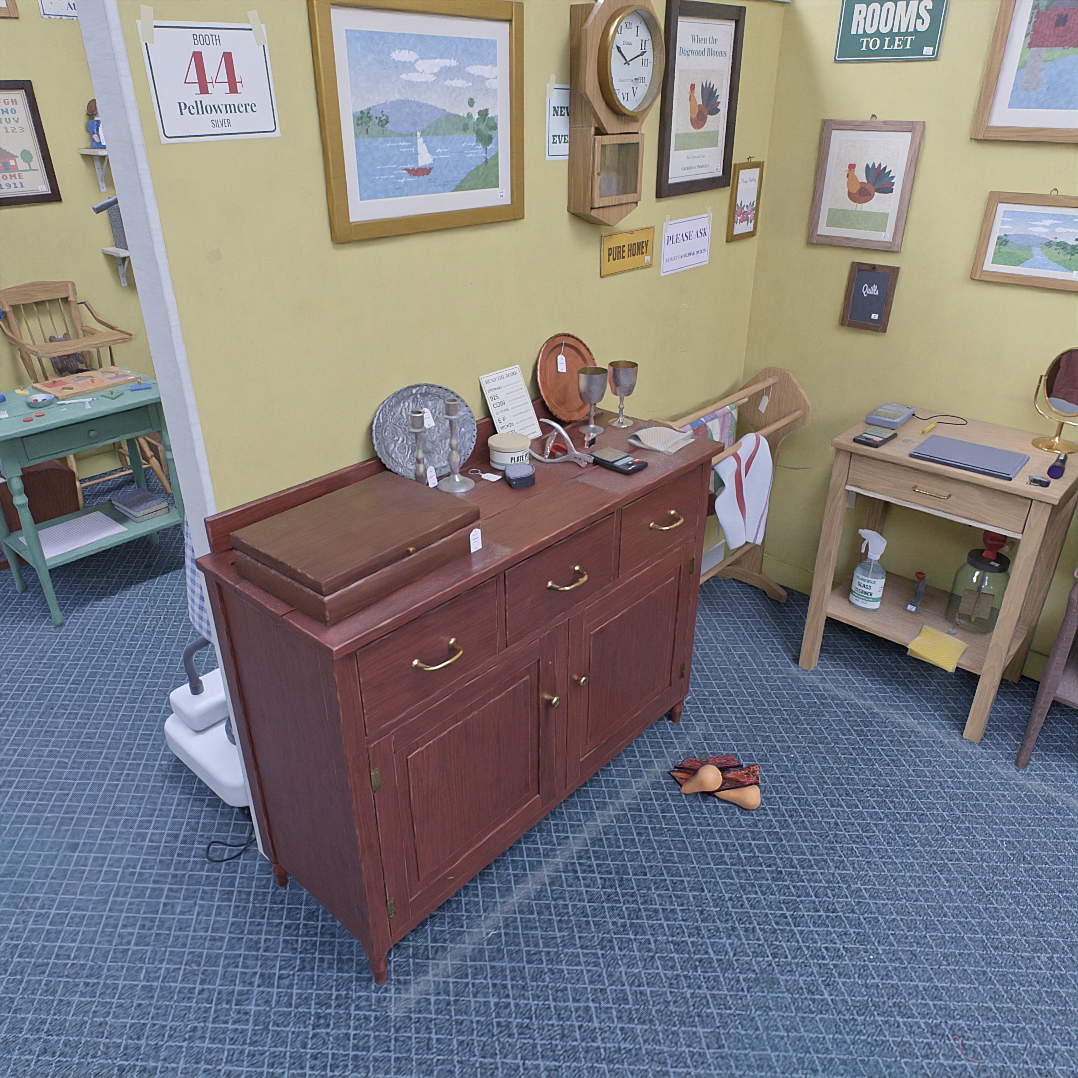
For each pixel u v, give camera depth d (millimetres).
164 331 1457
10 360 3770
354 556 1430
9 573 3339
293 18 1444
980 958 1846
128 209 1390
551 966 1832
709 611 3082
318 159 1559
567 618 1878
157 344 1494
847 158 2549
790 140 2655
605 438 2153
